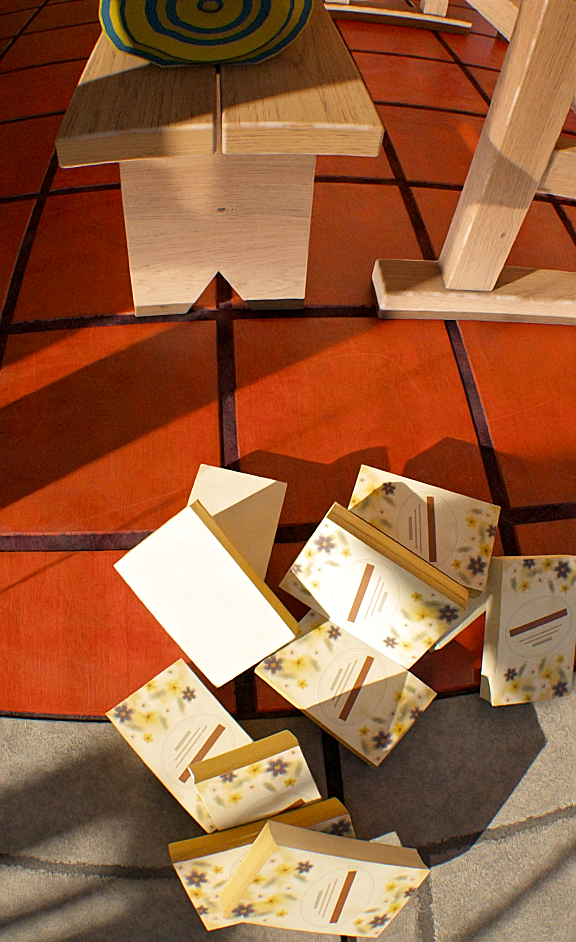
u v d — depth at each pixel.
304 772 0.528
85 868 0.532
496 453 0.834
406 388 0.874
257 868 0.432
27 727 0.609
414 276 0.898
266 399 0.847
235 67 0.496
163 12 0.429
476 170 0.722
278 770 0.521
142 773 0.600
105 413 0.818
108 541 0.735
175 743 0.587
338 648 0.651
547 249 1.067
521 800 0.603
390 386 0.873
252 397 0.847
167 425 0.816
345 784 0.611
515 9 0.799
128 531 0.742
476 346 0.924
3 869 0.513
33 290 0.921
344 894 0.448
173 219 0.740
